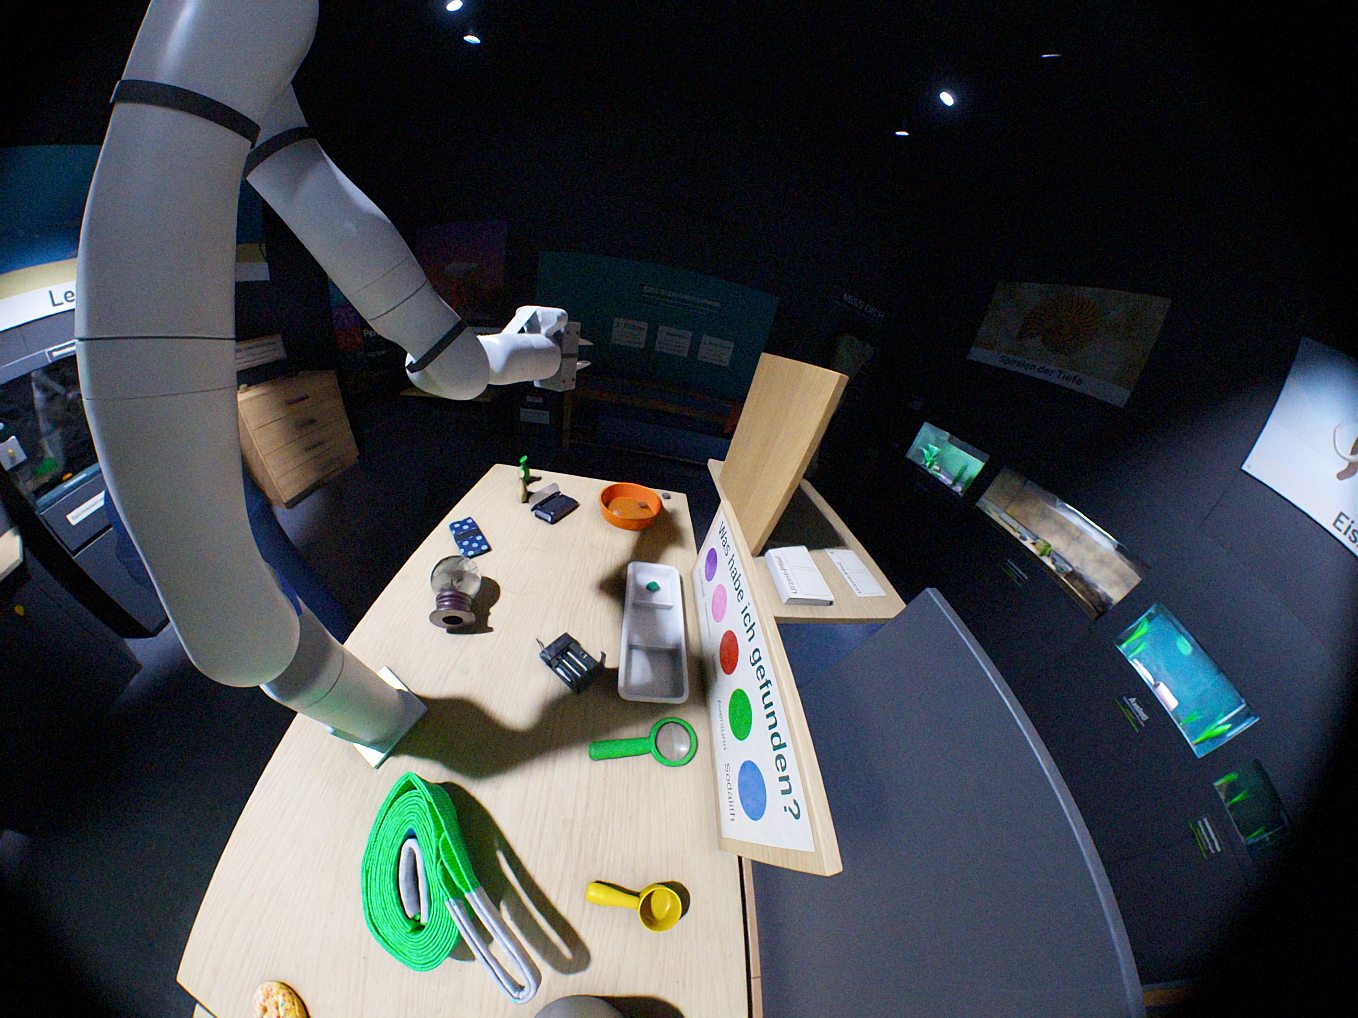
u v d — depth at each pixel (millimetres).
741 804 233
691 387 2718
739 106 1161
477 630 448
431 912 103
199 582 71
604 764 317
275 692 134
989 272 1107
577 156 1506
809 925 109
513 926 131
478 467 2201
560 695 391
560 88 1094
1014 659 939
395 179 1409
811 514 717
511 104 1148
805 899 134
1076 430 718
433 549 573
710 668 432
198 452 65
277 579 151
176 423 50
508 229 1876
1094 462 620
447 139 1269
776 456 475
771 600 437
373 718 233
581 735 346
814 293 2111
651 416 2904
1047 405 892
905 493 2154
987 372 1316
